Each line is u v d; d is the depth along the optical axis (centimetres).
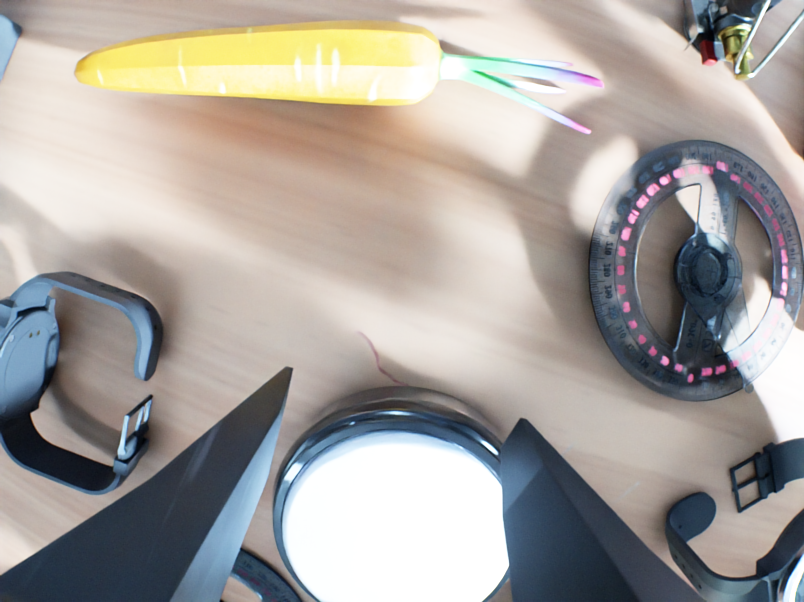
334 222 15.5
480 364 15.7
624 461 15.8
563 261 15.4
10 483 16.6
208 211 15.6
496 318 15.6
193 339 15.9
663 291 15.4
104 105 15.4
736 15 12.2
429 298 15.6
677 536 13.9
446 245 15.5
